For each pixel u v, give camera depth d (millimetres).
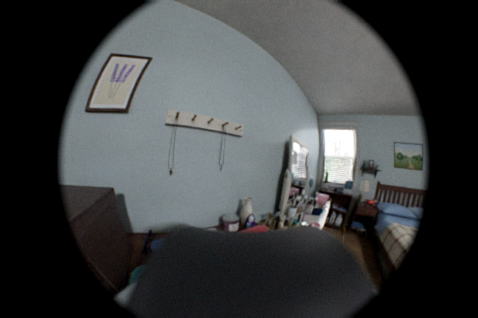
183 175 402
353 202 1210
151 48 147
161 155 332
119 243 86
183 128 382
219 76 442
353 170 1347
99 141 115
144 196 280
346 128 1386
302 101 1239
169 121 324
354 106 956
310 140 1443
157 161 322
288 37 413
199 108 413
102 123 113
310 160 1479
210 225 494
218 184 515
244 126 587
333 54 371
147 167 293
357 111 1019
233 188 575
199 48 312
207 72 393
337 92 915
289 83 972
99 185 119
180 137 379
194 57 318
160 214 326
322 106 1515
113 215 105
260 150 684
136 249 145
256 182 685
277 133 798
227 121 498
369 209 715
